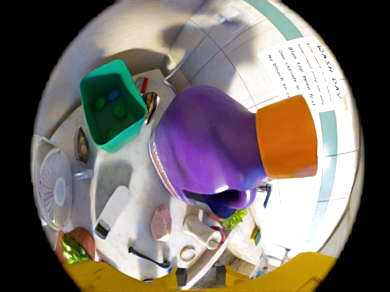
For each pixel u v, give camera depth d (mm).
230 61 182
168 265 214
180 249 263
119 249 165
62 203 60
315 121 113
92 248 95
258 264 557
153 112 254
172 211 269
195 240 296
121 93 206
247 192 105
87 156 139
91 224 135
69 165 107
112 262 137
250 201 110
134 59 201
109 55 116
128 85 162
